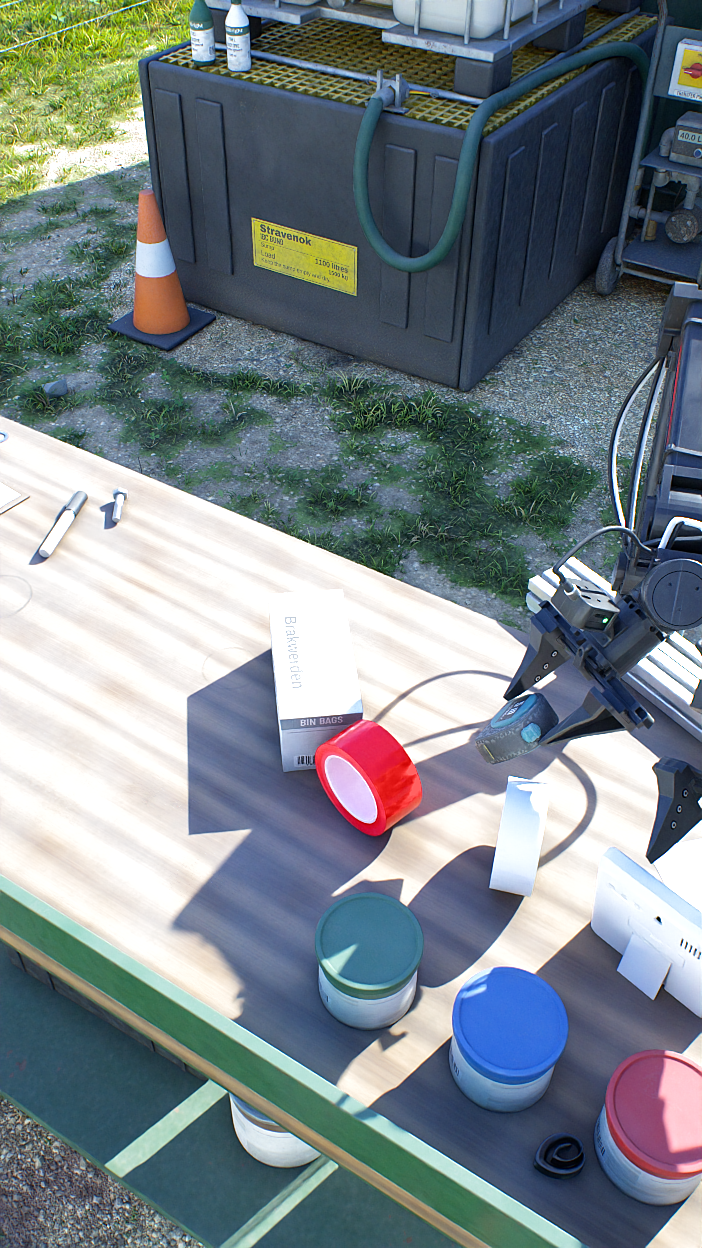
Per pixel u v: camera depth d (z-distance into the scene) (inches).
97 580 56.60
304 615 49.65
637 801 46.58
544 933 41.92
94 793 46.57
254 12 129.13
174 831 45.19
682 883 43.60
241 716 49.85
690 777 36.76
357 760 42.51
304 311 141.36
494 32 119.16
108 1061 65.29
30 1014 67.39
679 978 38.64
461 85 120.76
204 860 44.17
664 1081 34.60
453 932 41.91
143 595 55.79
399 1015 39.03
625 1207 34.81
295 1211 59.35
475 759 48.16
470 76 119.61
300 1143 58.89
